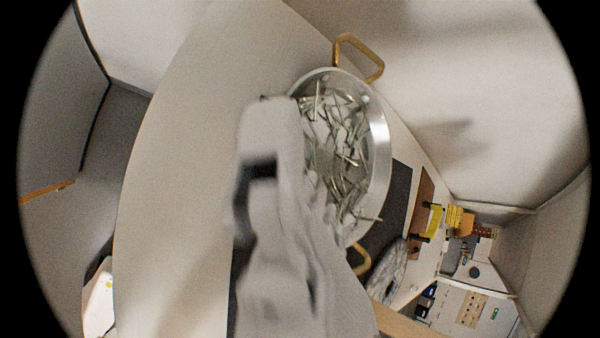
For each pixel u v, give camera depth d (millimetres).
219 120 172
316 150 240
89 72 377
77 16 163
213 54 160
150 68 476
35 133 172
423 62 255
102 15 206
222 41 163
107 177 662
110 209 673
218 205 177
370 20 216
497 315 2966
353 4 199
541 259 438
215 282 175
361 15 213
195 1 224
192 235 161
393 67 294
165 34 312
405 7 176
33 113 141
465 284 879
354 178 301
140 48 364
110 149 665
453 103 317
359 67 325
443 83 280
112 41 318
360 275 347
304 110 223
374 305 211
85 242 567
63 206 490
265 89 200
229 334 180
